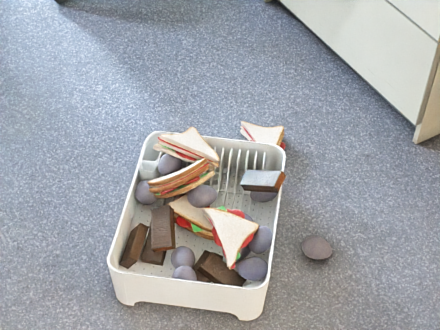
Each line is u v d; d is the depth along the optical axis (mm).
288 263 2105
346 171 2321
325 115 2472
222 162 2210
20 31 2713
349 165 2337
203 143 2137
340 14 2432
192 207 2069
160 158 2138
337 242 2153
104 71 2587
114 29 2728
